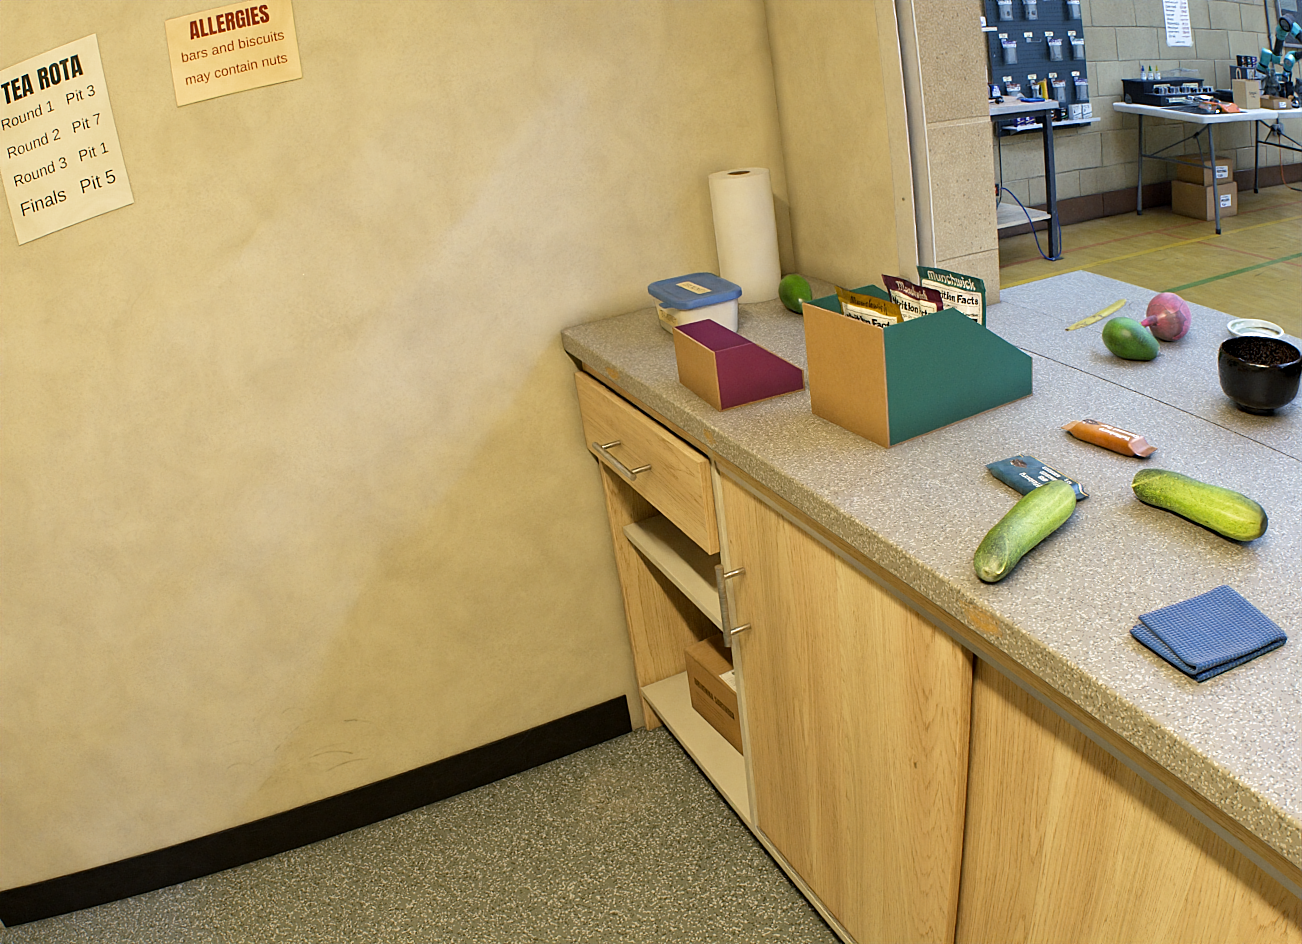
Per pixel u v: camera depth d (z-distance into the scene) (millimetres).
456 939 1773
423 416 1847
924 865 1225
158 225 1550
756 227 1814
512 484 1961
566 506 2021
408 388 1818
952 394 1250
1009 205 5438
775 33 1818
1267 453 1071
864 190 1731
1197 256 5054
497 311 1833
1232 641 769
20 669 1687
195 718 1862
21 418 1555
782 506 1314
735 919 1737
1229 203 5812
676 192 1886
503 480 1951
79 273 1520
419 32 1607
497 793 2138
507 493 1963
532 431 1940
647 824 1994
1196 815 734
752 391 1417
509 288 1827
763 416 1378
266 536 1804
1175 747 704
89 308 1547
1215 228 5582
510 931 1779
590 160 1802
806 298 1748
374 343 1766
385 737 2039
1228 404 1206
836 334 1255
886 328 1171
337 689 1961
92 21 1382
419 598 1965
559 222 1820
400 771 2080
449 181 1719
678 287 1755
